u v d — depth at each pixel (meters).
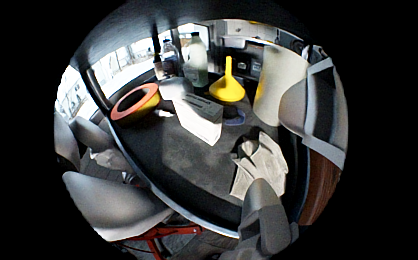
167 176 0.162
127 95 0.332
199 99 0.157
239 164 0.144
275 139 0.187
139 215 0.063
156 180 0.159
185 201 0.130
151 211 0.089
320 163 0.111
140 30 0.139
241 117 0.226
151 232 0.236
